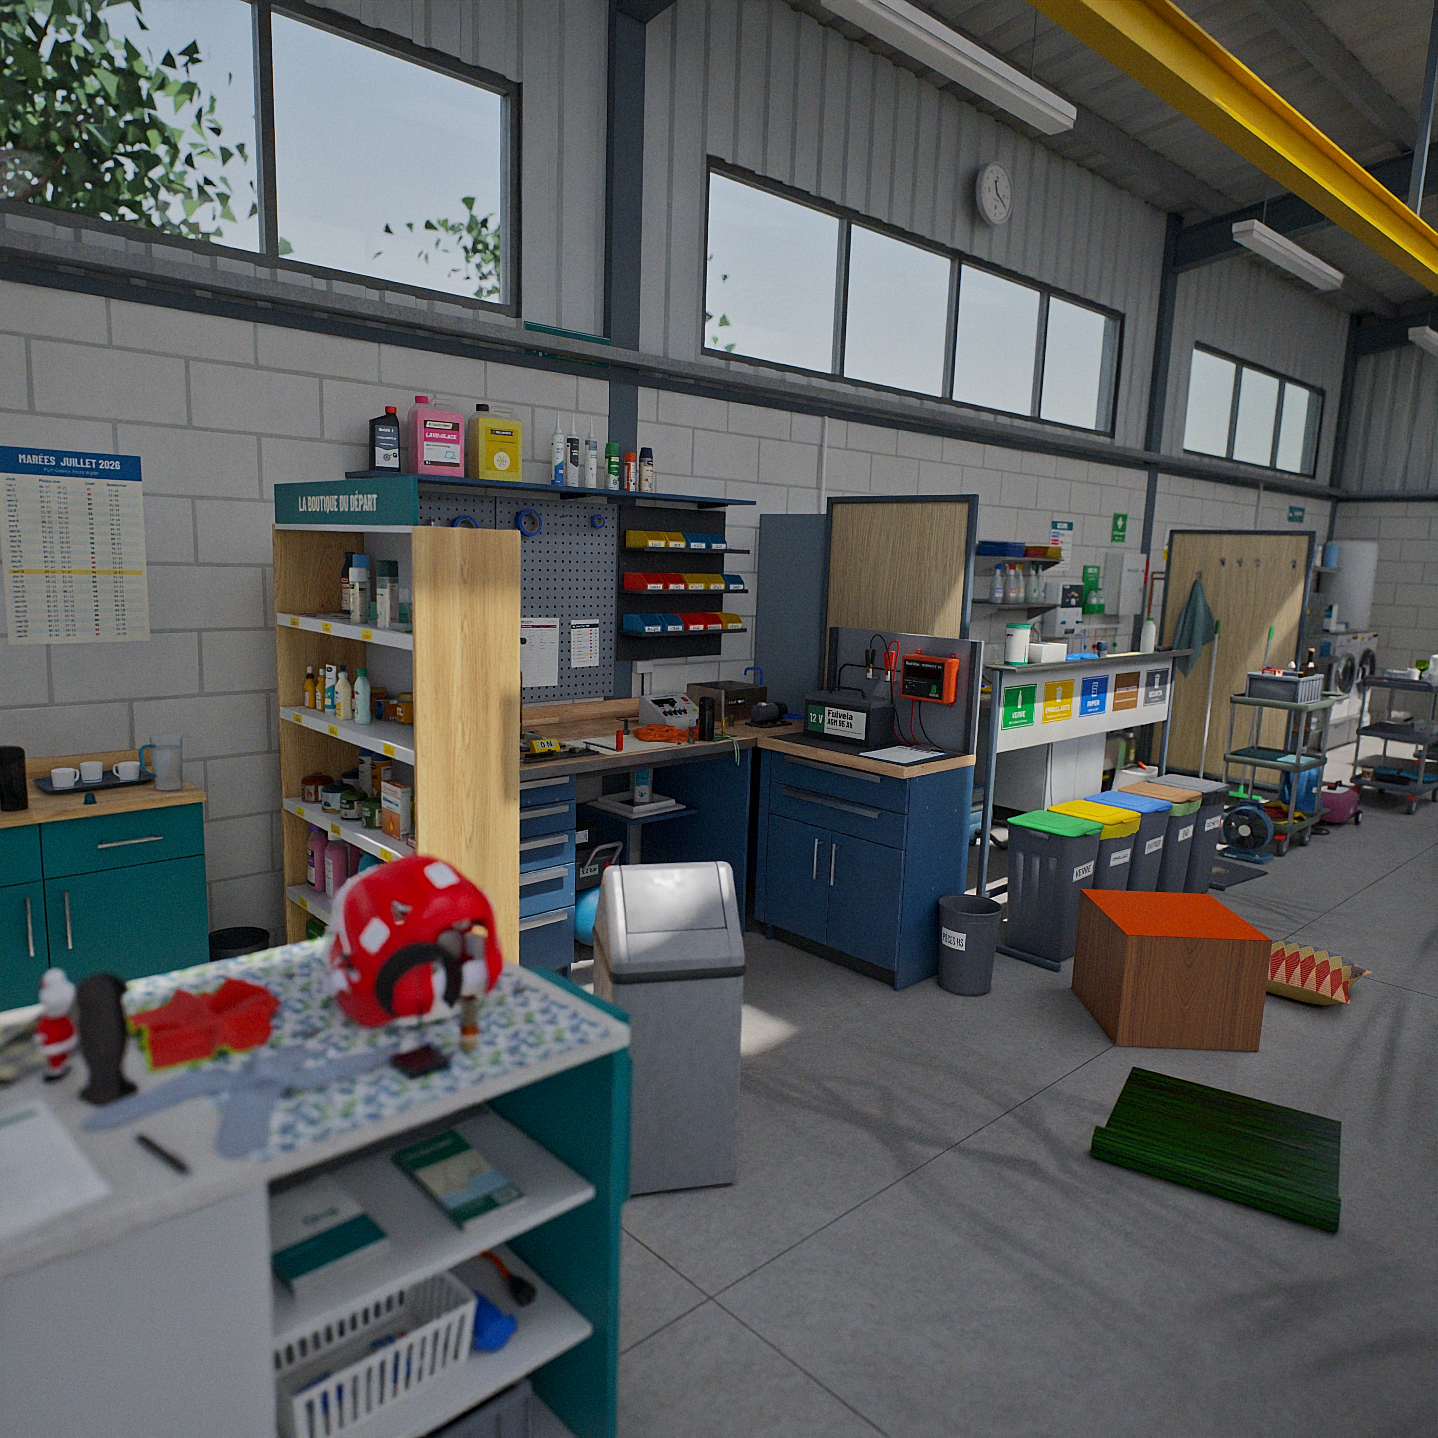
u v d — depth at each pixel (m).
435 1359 1.718
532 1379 1.980
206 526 3.581
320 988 1.800
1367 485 11.078
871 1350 2.257
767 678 5.429
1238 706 7.695
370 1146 1.858
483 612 2.973
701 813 4.763
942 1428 2.061
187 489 3.524
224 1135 1.347
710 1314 2.346
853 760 4.115
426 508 4.100
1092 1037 3.778
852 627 4.952
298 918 3.748
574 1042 1.636
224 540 3.627
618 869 2.770
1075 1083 3.441
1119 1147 2.955
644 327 4.775
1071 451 7.365
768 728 4.716
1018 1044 3.704
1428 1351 2.309
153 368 3.405
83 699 3.400
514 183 4.257
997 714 4.477
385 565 3.095
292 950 1.960
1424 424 10.665
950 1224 2.692
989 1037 3.750
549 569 4.528
